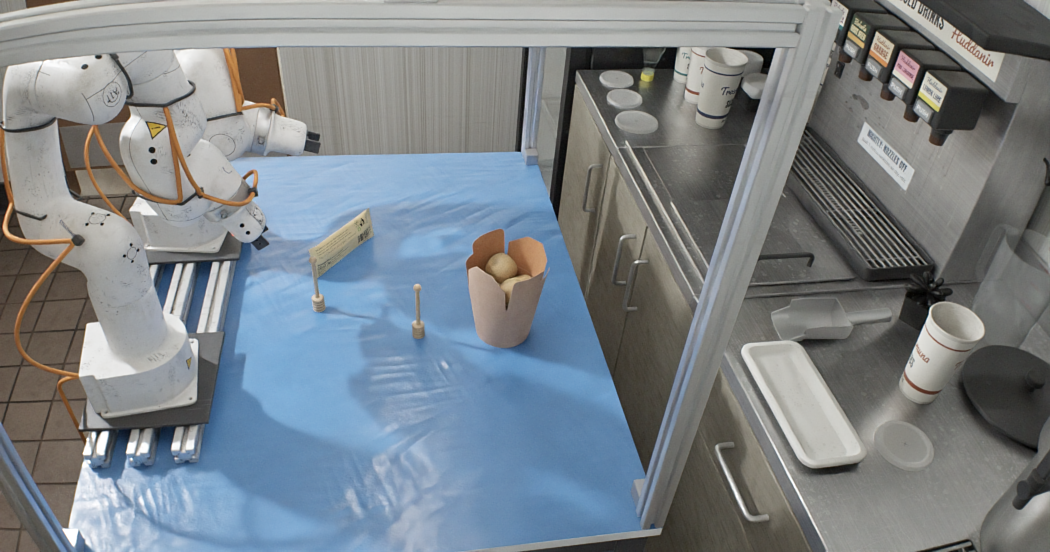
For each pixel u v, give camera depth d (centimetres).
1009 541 92.4
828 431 114.2
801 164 174.8
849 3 146.7
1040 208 137.8
